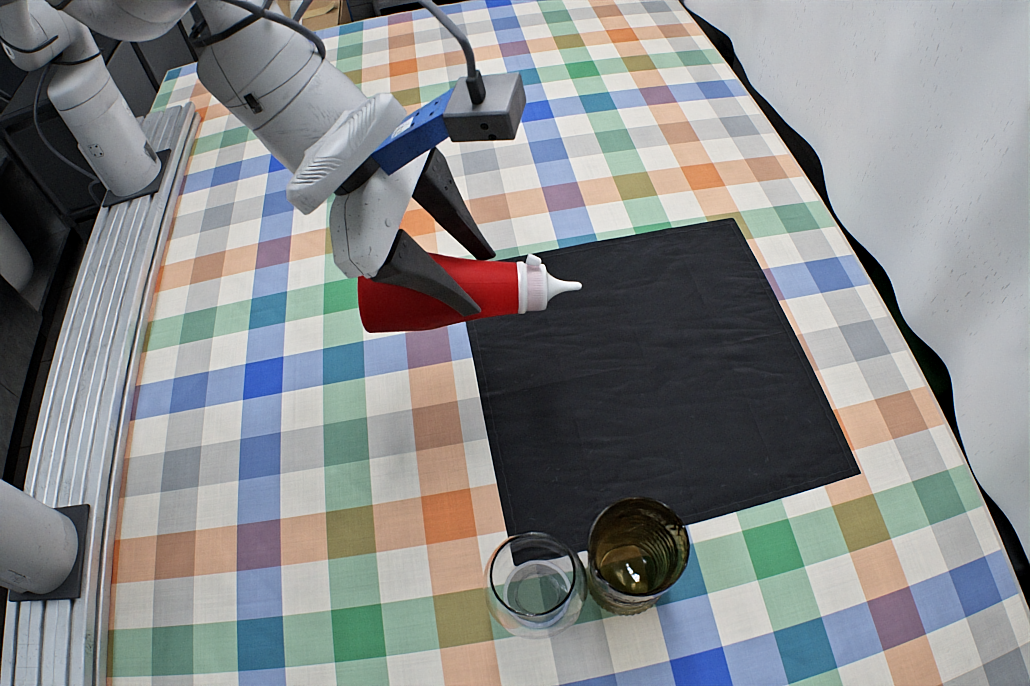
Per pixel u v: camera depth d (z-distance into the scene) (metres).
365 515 0.594
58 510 0.557
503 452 0.622
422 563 0.565
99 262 0.763
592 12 1.095
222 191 0.878
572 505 0.588
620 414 0.637
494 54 1.025
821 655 0.491
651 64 0.984
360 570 0.564
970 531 0.535
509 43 1.043
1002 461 0.522
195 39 0.316
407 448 0.632
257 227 0.826
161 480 0.623
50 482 0.582
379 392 0.670
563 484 0.600
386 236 0.416
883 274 0.889
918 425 0.604
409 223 0.806
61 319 1.741
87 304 0.721
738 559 0.548
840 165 0.750
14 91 1.450
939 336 0.636
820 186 0.963
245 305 0.750
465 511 0.592
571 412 0.642
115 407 0.639
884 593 0.515
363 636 0.529
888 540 0.542
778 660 0.494
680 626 0.519
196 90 1.057
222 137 0.957
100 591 0.538
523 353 0.685
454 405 0.656
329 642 0.527
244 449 0.640
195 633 0.531
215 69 0.327
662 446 0.615
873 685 0.470
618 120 0.901
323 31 1.130
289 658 0.519
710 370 0.659
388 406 0.660
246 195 0.867
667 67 0.978
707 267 0.736
